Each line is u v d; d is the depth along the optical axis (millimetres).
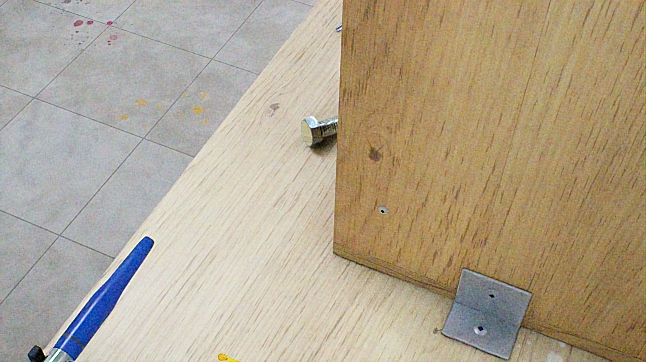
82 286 1542
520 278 433
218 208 519
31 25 2065
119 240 1616
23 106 1867
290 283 481
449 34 341
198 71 1959
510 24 324
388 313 469
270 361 447
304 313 468
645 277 391
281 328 461
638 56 309
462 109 367
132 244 498
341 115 405
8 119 1838
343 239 480
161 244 499
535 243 409
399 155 407
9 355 1442
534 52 328
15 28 2056
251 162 546
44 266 1571
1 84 1916
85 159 1760
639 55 308
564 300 430
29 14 2095
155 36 2045
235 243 500
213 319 464
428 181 411
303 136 558
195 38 2042
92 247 1604
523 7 316
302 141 560
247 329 460
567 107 340
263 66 1975
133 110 1865
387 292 478
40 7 2116
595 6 302
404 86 372
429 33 345
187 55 1998
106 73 1948
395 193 429
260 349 452
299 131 566
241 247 498
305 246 500
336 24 647
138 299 472
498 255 428
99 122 1837
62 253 1593
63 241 1612
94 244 1609
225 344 453
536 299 440
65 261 1580
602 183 361
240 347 452
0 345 1455
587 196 371
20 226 1635
